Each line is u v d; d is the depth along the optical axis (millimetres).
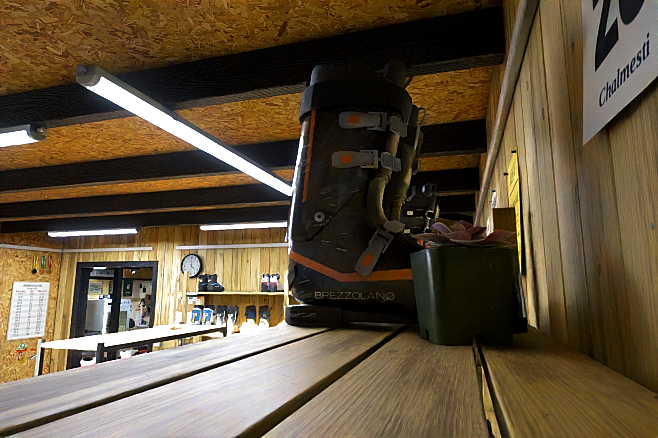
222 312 4440
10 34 1256
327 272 618
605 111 363
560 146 571
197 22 1195
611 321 405
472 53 1117
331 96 630
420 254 469
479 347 471
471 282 433
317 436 167
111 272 12884
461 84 1555
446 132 1909
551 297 671
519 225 944
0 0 1106
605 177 403
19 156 2443
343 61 1228
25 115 1597
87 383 257
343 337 495
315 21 1189
